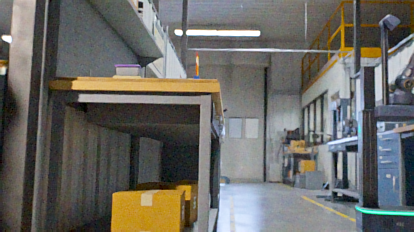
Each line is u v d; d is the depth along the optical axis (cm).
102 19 283.7
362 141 360.3
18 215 187.3
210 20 1364.1
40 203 208.7
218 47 1592.1
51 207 206.6
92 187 287.6
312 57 1576.1
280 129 1553.7
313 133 1326.3
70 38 228.3
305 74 1570.2
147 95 210.9
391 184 471.9
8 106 192.2
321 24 1377.1
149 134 323.3
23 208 188.0
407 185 450.6
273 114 1560.6
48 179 208.0
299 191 1021.0
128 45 354.6
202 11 1286.0
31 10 196.2
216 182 373.7
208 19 1358.2
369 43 1571.6
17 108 192.0
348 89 989.2
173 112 232.0
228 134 1551.8
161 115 232.1
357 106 847.9
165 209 214.3
